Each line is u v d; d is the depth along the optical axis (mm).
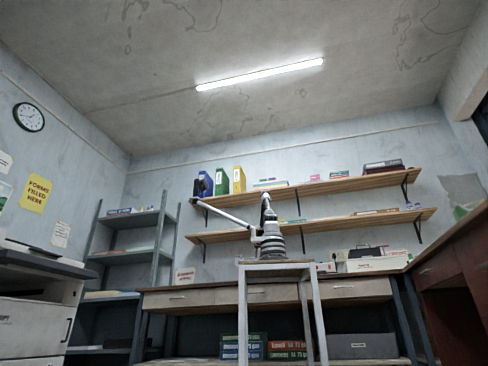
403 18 2000
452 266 1053
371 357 1538
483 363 1282
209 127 2977
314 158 2789
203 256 2547
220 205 2708
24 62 2210
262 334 1785
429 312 1423
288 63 2304
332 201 2527
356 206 2451
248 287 1761
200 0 1854
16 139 2073
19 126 2108
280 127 3010
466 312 1386
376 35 2109
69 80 2390
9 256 1166
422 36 2127
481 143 2305
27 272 1333
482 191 2257
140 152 3337
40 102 2296
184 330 2303
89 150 2777
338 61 2301
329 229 2367
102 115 2772
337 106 2756
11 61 2115
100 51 2160
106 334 2447
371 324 2009
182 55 2211
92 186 2752
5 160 1975
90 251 2617
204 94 2571
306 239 2419
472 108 2310
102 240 2786
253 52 2205
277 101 2674
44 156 2280
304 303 1510
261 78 2430
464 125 2418
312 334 2068
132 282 2624
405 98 2688
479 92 2156
